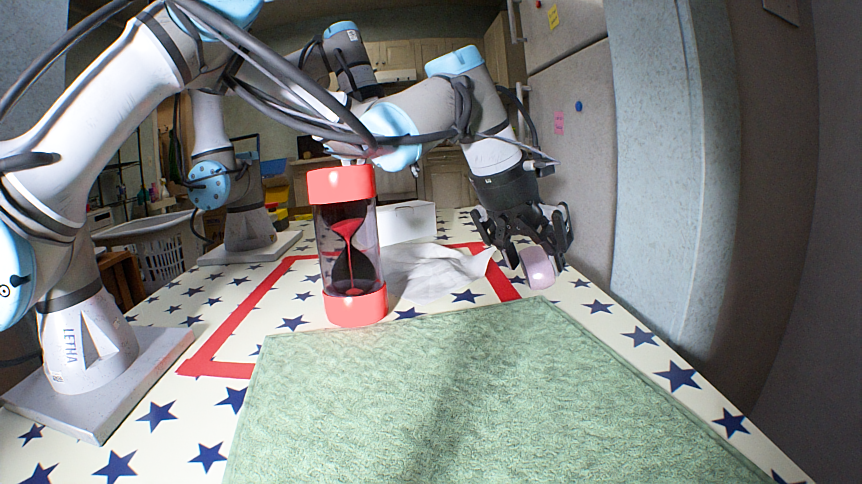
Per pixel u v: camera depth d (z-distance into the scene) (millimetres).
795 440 317
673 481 132
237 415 227
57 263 140
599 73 724
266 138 3910
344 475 176
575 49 826
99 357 217
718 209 303
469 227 803
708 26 244
